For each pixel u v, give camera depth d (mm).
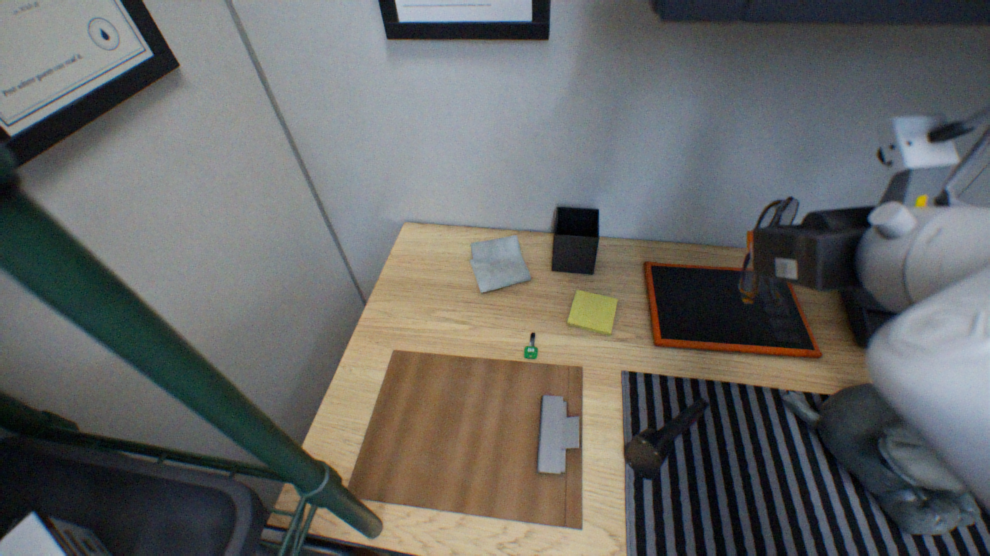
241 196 742
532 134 761
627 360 701
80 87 471
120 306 198
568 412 644
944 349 183
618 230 890
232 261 733
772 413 627
